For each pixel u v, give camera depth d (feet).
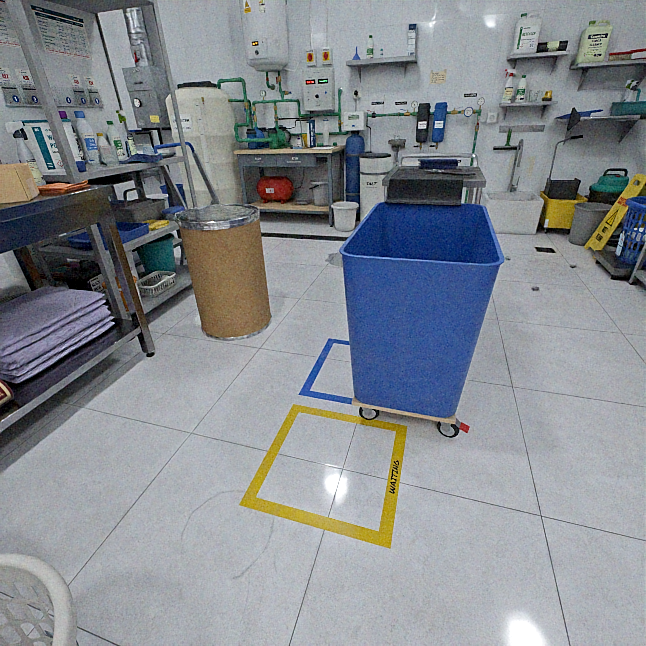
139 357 6.224
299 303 7.818
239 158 12.881
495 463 4.116
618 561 3.189
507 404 4.931
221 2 12.335
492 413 4.794
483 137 11.935
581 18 9.970
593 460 4.106
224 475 4.100
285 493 3.877
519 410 4.825
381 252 5.691
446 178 5.410
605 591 2.996
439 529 3.487
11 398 4.331
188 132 12.390
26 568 2.064
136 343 6.624
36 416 5.041
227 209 6.332
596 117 9.975
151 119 13.926
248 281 6.225
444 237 5.398
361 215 12.544
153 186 16.540
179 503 3.818
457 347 3.594
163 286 7.855
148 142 15.574
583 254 9.812
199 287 6.218
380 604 2.971
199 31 12.936
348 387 5.351
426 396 4.044
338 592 3.056
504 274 8.810
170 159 7.158
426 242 5.505
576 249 10.174
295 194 14.743
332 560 3.277
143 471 4.184
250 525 3.585
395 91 12.050
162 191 15.341
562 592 3.000
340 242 11.475
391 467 4.114
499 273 8.874
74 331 5.202
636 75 10.183
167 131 15.082
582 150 11.332
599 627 2.791
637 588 3.007
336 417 4.826
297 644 2.763
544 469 4.026
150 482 4.053
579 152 11.378
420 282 3.345
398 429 4.605
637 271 7.882
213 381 5.583
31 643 2.417
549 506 3.651
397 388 4.108
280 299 8.023
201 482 4.030
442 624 2.841
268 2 10.824
